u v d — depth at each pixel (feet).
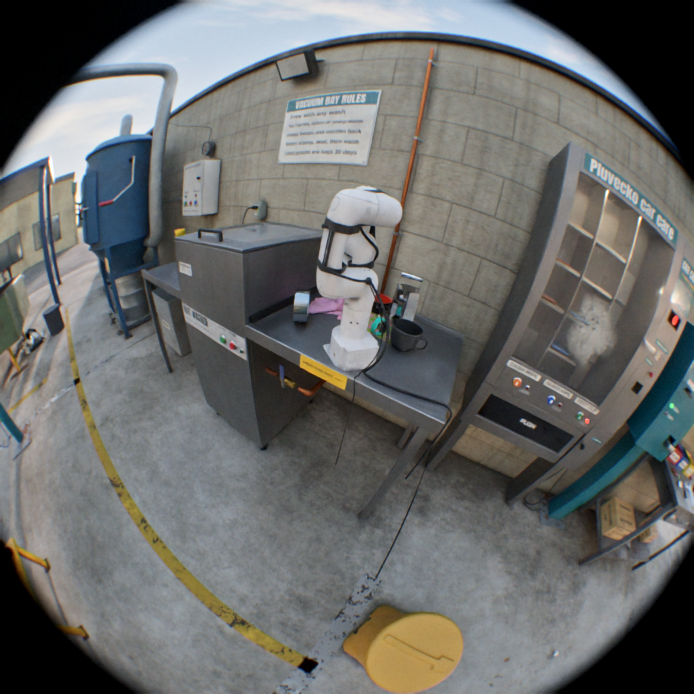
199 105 3.446
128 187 3.636
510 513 3.743
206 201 4.633
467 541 3.316
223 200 4.848
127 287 5.981
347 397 5.908
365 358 2.333
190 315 3.235
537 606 1.843
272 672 1.194
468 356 3.912
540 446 2.809
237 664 1.165
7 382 2.439
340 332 2.349
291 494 3.822
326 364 2.261
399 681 0.816
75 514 1.856
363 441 5.019
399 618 1.549
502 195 2.424
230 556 2.676
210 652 1.196
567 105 0.918
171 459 3.715
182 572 2.169
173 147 4.653
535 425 2.762
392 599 2.478
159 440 3.939
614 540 1.939
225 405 4.053
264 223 3.785
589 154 0.906
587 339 1.907
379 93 2.252
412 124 2.421
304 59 1.852
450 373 2.592
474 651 1.443
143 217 4.948
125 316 6.526
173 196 5.729
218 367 3.464
